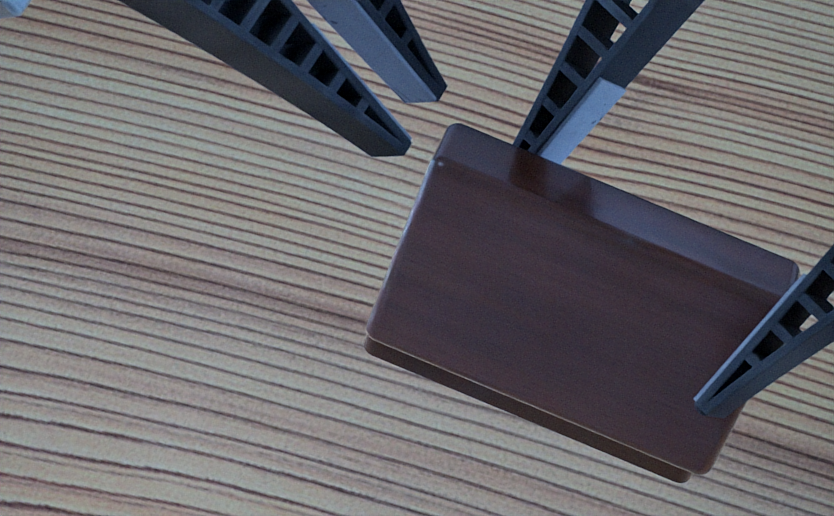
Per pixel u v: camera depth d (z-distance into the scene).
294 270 0.913
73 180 0.940
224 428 0.882
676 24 0.559
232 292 0.910
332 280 0.909
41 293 0.916
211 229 0.924
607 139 0.930
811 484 0.853
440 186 0.539
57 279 0.919
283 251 0.917
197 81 0.958
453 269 0.550
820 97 0.932
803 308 0.529
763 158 0.921
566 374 0.557
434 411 0.879
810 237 0.902
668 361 0.549
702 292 0.537
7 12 0.467
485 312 0.554
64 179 0.941
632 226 0.540
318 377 0.890
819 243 0.901
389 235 0.917
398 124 0.530
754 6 0.955
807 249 0.900
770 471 0.857
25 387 0.897
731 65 0.942
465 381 0.594
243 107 0.951
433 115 0.942
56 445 0.884
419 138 0.937
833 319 0.517
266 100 0.951
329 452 0.874
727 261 0.541
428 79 0.535
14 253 0.926
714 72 0.941
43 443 0.885
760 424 0.866
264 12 0.512
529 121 0.559
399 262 0.552
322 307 0.904
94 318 0.909
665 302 0.541
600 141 0.930
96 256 0.923
